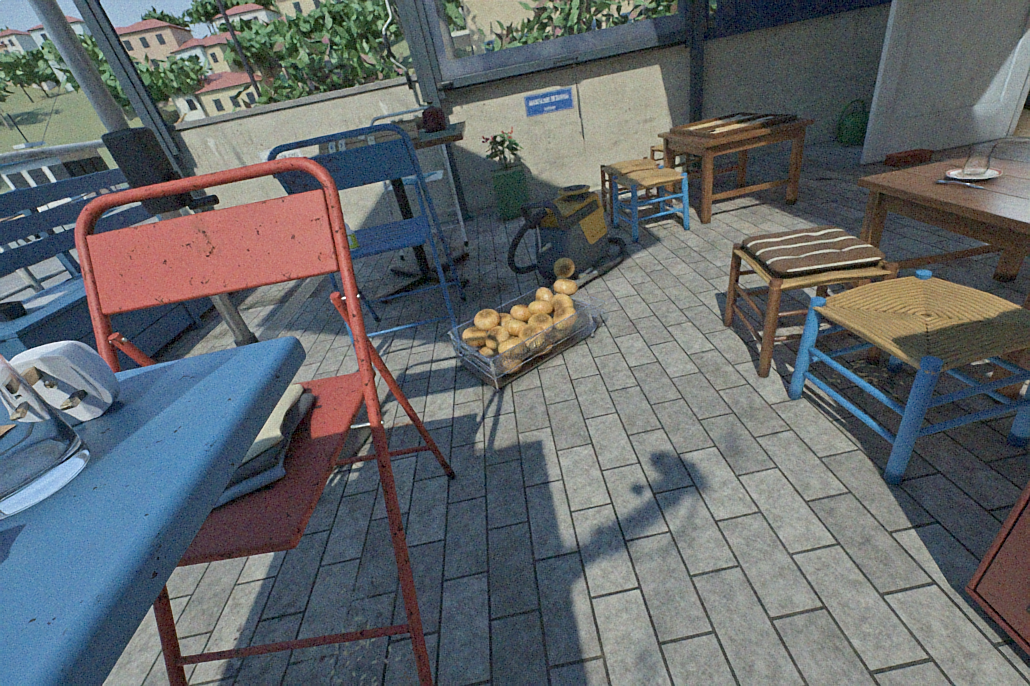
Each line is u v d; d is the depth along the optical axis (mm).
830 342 1382
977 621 711
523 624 829
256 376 308
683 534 926
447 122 3212
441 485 1161
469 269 2521
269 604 957
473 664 787
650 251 2273
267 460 618
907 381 1183
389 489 712
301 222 700
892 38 2520
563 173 3484
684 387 1323
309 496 590
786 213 2391
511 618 842
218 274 710
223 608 968
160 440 261
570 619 822
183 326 2372
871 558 820
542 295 1705
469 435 1310
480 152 3338
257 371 315
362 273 2805
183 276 713
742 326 1544
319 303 2481
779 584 810
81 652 161
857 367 1264
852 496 931
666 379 1370
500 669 772
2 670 155
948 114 2739
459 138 1799
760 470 1026
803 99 3415
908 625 722
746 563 852
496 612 857
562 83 3173
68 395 287
